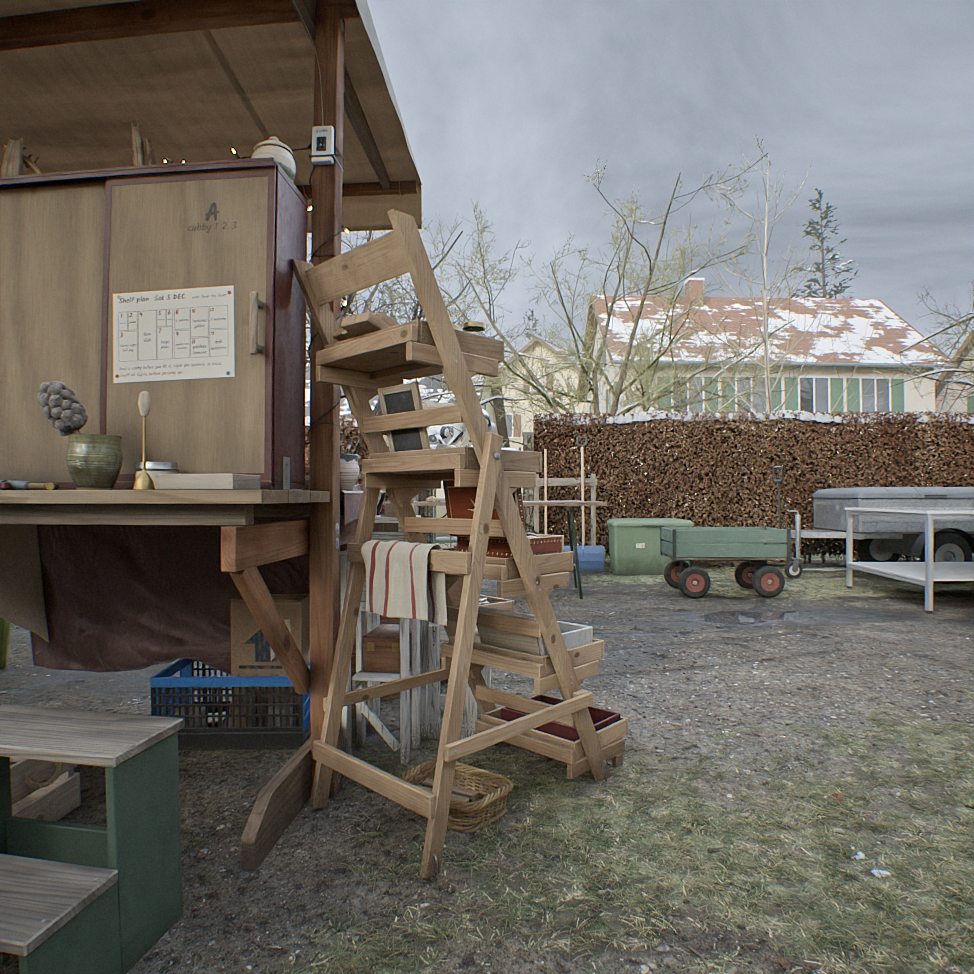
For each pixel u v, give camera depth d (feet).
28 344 5.012
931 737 6.901
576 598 16.937
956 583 19.052
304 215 5.486
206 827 5.099
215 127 7.657
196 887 4.270
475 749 4.652
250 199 4.853
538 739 6.077
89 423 4.972
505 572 5.152
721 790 5.774
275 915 4.006
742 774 6.059
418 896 4.233
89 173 4.898
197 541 7.664
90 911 3.187
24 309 5.017
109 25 5.895
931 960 3.493
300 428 5.430
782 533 16.802
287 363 5.133
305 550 5.611
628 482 24.508
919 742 6.771
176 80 6.888
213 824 5.150
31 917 2.939
